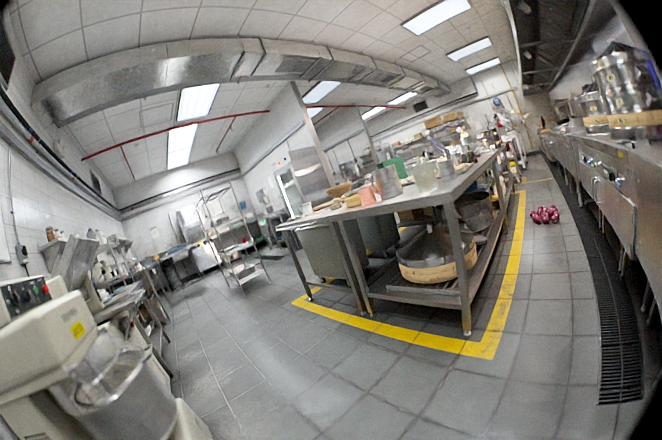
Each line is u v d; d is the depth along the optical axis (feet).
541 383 1.516
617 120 0.939
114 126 8.268
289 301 7.760
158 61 5.190
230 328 7.028
